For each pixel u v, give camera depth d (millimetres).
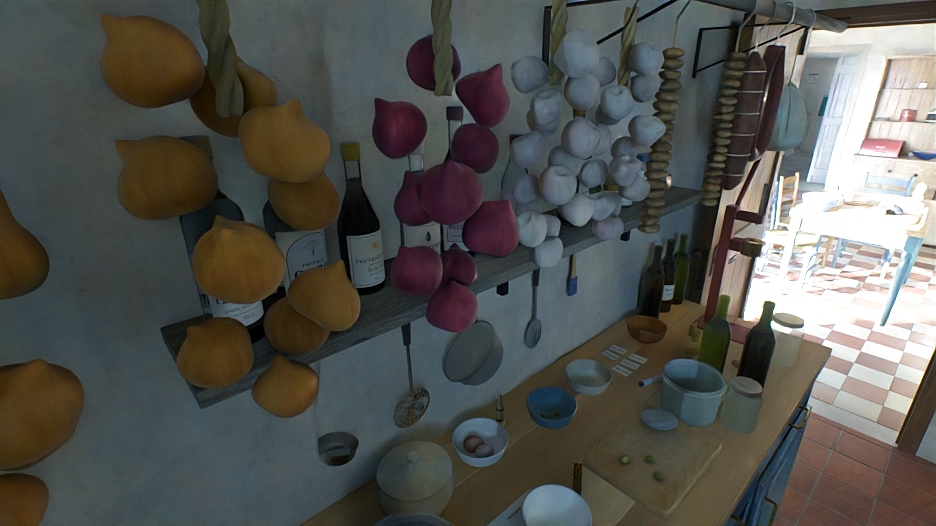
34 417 259
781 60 1064
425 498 918
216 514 847
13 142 541
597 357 1554
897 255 4777
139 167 307
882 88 5318
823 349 1589
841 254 4706
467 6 924
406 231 811
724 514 996
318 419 946
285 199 375
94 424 675
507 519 969
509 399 1356
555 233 656
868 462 2239
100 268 630
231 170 709
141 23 260
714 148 968
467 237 488
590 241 1070
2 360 586
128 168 310
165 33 263
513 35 1028
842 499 2046
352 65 795
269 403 397
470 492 1054
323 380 928
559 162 609
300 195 372
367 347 983
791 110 1170
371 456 1077
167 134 641
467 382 1199
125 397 693
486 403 1336
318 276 378
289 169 304
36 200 568
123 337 671
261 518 916
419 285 468
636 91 671
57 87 554
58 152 570
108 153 603
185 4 617
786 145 1198
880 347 3176
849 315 3600
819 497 2056
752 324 1752
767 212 2437
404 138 437
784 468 1529
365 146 853
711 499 1031
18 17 518
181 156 322
